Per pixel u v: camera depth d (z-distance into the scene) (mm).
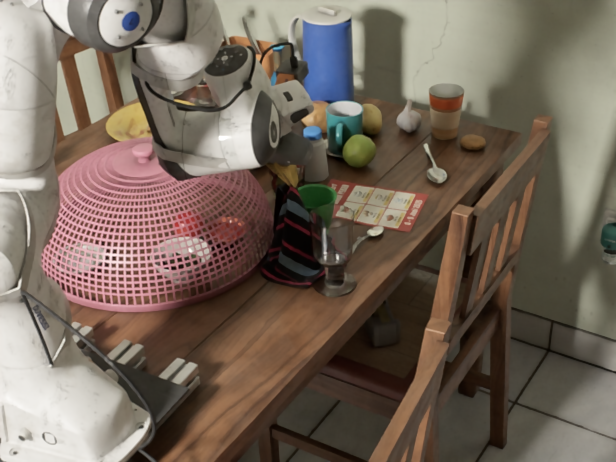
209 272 1749
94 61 3191
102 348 1663
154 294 1727
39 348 1326
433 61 2523
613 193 2434
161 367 1618
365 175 2116
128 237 1944
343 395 2091
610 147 2378
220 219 1768
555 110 2408
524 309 2754
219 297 1771
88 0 1068
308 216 1785
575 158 2442
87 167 2016
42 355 1334
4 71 1103
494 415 2428
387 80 2626
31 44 1103
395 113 2356
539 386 2660
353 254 1870
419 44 2520
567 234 2561
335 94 2311
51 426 1356
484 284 1987
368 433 2534
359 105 2173
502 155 2178
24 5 1108
